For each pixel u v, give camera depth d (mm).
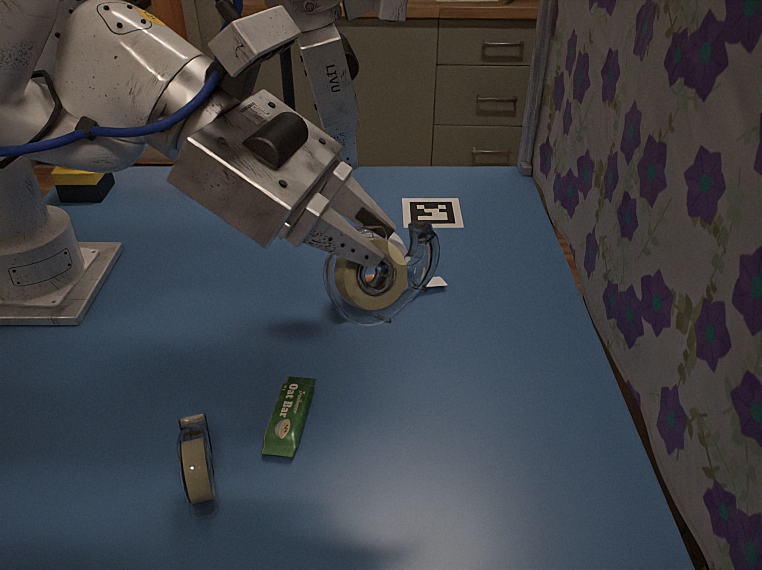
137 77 430
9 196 750
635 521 577
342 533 567
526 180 1110
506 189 1084
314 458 633
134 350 759
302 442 649
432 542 560
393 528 571
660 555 551
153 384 714
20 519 578
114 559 547
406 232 973
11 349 761
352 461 630
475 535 566
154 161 3104
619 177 717
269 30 427
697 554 941
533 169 1115
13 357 750
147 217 1008
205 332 786
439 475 617
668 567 542
